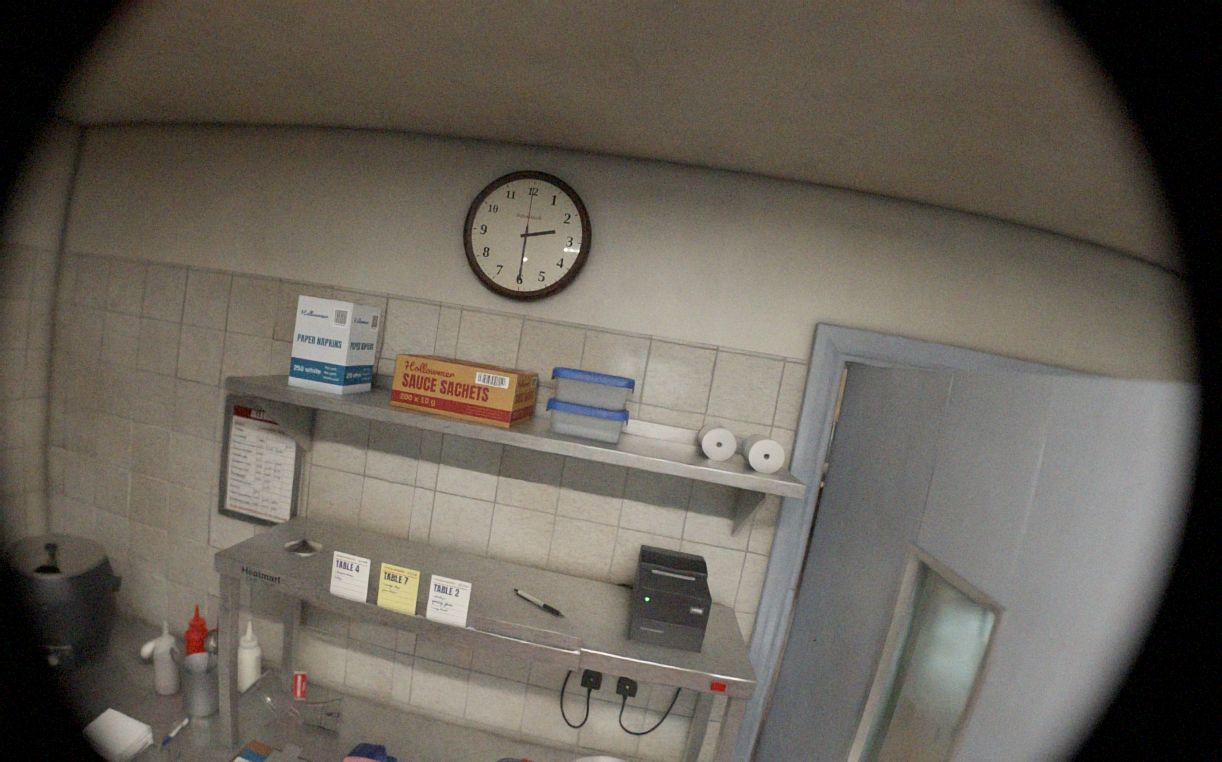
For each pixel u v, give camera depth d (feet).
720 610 3.898
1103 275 3.601
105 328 4.579
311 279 4.299
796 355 3.914
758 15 2.037
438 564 3.908
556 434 3.513
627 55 2.539
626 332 4.042
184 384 4.502
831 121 2.820
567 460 4.153
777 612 3.987
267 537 3.788
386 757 3.771
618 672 3.092
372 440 4.322
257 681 3.876
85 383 4.647
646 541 4.123
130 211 4.476
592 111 3.262
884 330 3.831
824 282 3.859
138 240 4.480
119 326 4.557
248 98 3.686
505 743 4.264
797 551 3.963
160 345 4.511
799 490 3.170
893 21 1.873
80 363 4.642
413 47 2.732
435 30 2.533
